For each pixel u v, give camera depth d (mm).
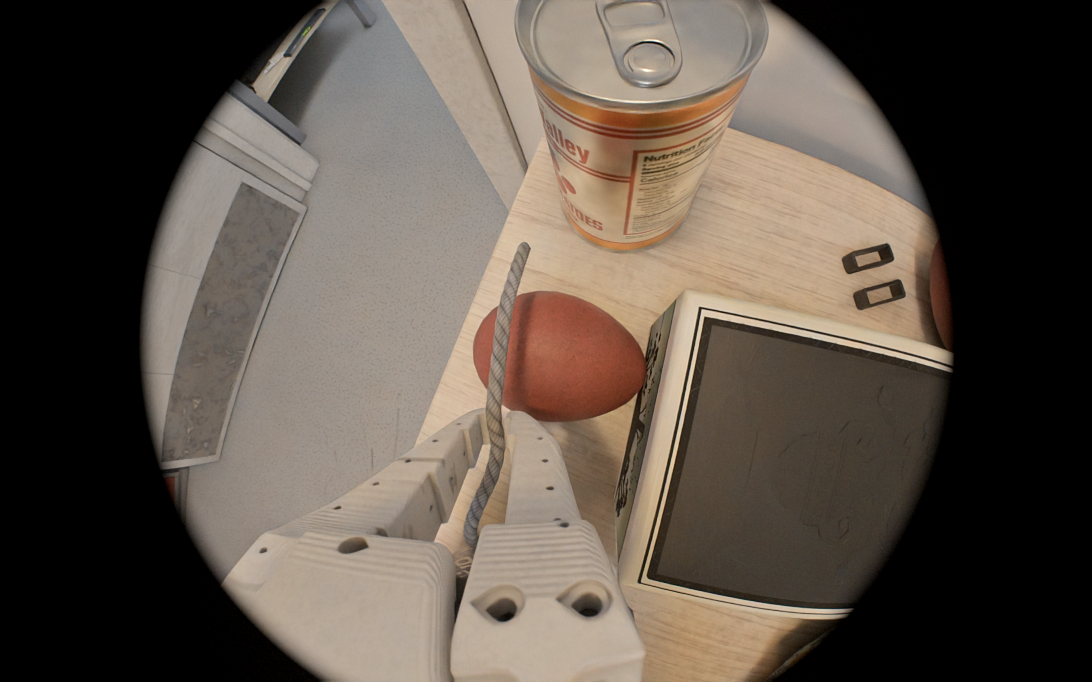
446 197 1039
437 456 88
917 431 89
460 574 128
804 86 149
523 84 234
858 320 166
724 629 161
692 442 100
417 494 76
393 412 997
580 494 181
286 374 1074
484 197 1018
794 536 93
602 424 183
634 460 133
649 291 186
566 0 95
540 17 96
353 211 1091
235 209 884
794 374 97
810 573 90
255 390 1091
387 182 1081
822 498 92
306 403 1050
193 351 898
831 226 173
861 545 88
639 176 116
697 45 87
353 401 1023
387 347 1021
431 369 991
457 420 106
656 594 169
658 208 142
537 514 67
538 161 203
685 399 102
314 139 1159
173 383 855
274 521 1033
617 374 139
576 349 133
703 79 86
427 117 1083
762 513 95
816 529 92
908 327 161
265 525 1038
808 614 89
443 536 190
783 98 162
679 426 101
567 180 142
